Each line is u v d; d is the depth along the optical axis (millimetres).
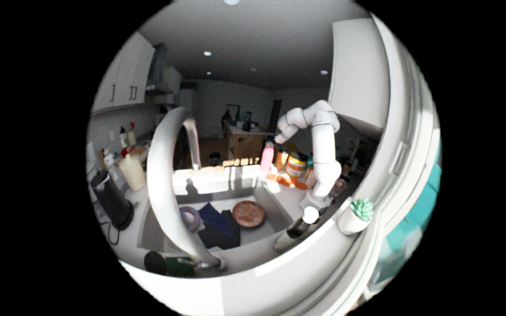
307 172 728
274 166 834
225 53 1194
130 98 287
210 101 3319
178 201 495
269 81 2815
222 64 1685
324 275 73
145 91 513
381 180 183
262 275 87
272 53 1160
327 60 905
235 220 510
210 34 584
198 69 1793
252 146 2014
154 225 226
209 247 341
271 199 551
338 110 395
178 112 78
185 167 1865
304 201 464
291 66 1508
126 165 180
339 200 530
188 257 140
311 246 141
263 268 99
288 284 70
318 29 387
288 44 832
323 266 93
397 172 120
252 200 742
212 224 464
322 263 100
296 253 128
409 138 76
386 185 161
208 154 2638
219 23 410
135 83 271
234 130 1807
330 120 280
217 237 406
